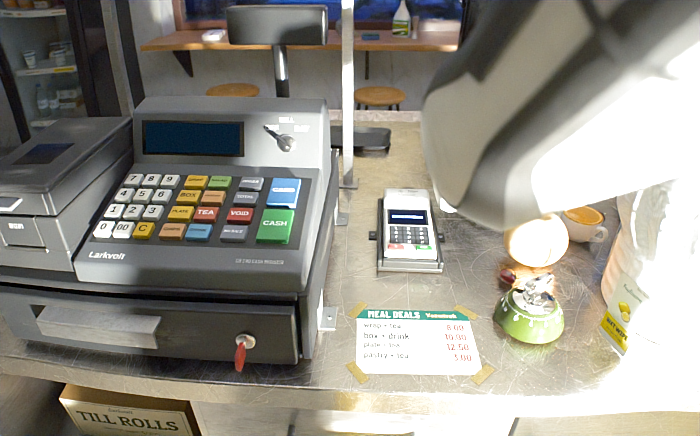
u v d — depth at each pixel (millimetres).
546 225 639
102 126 594
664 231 474
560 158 188
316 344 557
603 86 118
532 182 198
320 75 2879
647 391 483
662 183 471
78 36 2196
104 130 580
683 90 193
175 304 484
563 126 142
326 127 638
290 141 598
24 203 462
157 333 499
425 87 2879
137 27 2774
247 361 514
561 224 650
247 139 605
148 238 511
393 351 547
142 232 510
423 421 558
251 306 482
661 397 486
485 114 182
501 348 551
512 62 153
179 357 519
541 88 139
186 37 2735
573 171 203
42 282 496
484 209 220
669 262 500
